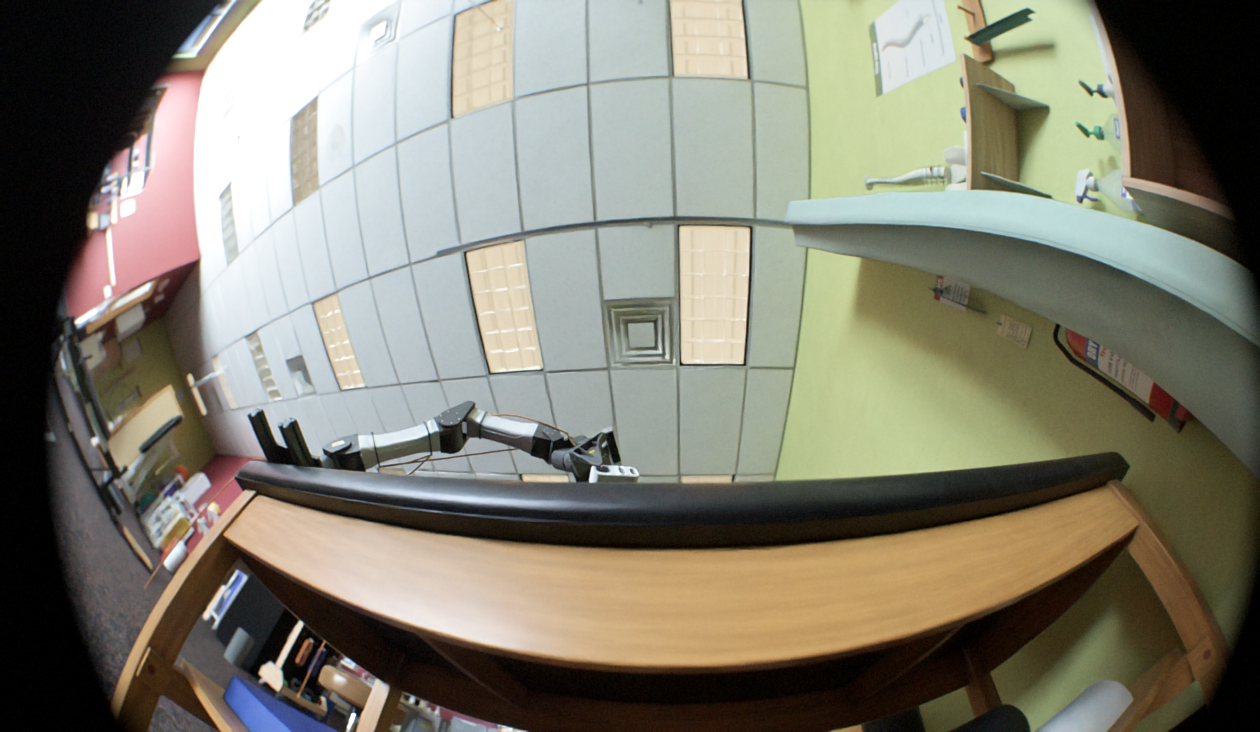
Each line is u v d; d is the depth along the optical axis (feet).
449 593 0.836
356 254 7.412
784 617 0.778
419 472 12.370
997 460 2.563
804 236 4.621
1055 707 0.978
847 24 2.702
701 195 7.057
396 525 1.058
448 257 7.823
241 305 7.549
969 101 1.239
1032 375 2.024
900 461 4.552
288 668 4.542
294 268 7.241
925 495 0.922
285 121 3.752
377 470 12.549
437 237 7.466
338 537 0.962
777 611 0.796
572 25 4.297
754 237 7.581
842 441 6.650
